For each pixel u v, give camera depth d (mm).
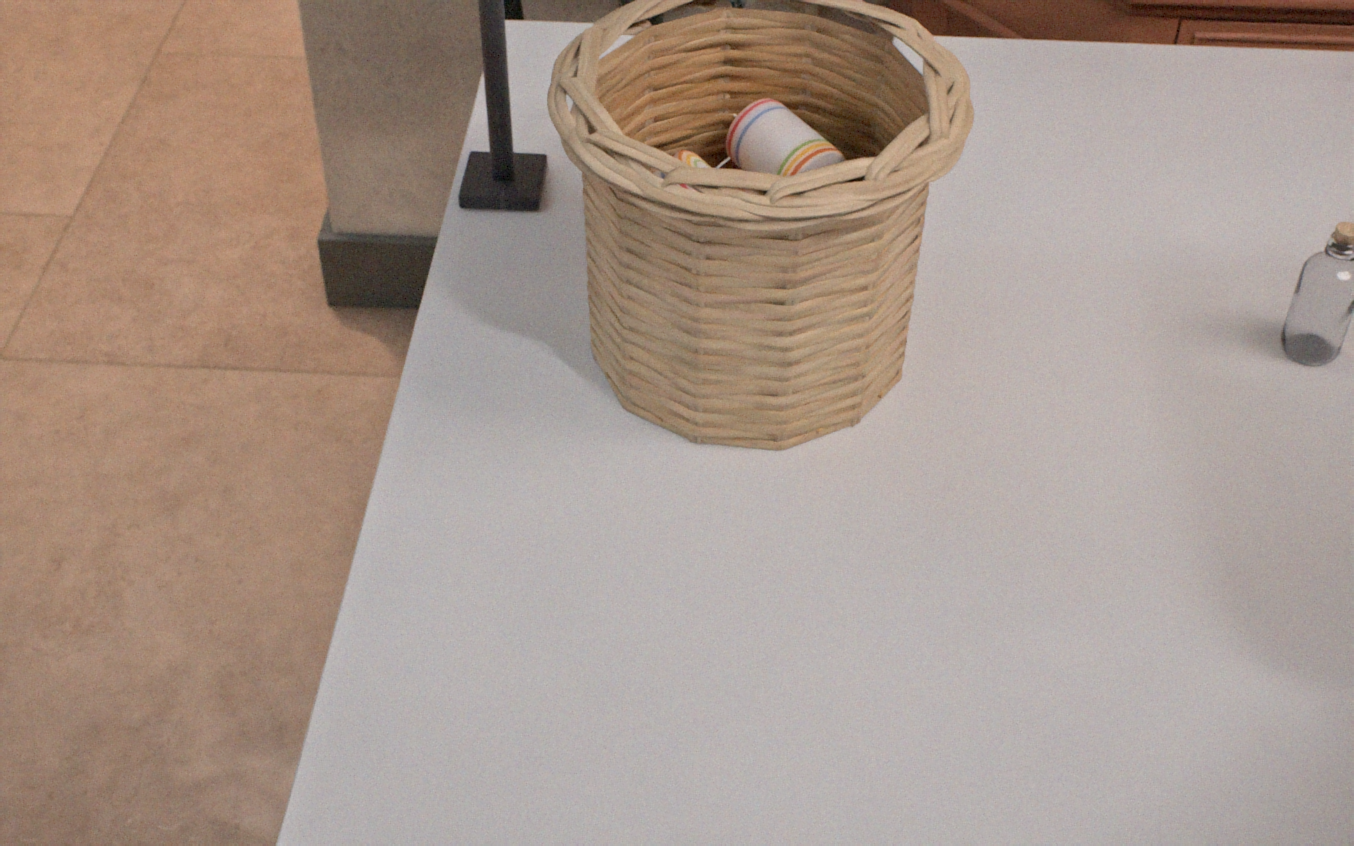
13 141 2785
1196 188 1307
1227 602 1005
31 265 2549
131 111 2849
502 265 1236
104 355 2401
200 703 1961
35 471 2234
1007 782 914
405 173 2337
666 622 994
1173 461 1091
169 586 2090
